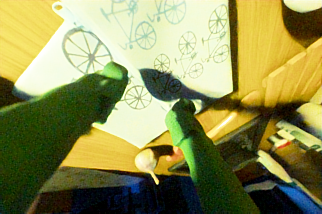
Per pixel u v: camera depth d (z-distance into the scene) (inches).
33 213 9.55
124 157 8.87
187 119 2.86
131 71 3.65
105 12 2.41
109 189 16.36
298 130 13.21
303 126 10.85
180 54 3.83
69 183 11.15
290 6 3.48
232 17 3.98
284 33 5.17
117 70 2.55
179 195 120.75
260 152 27.02
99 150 7.17
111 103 2.07
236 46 4.87
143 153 7.99
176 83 4.67
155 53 3.53
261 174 44.00
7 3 2.39
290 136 15.71
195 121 3.17
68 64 3.21
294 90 8.38
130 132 6.08
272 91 7.32
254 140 18.01
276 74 6.19
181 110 3.25
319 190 25.74
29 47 2.96
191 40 3.57
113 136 6.61
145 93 4.93
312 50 5.72
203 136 2.61
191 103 3.43
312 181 25.59
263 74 6.85
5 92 3.48
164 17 2.97
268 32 4.87
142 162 7.72
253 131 14.27
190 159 2.45
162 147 9.71
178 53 3.79
